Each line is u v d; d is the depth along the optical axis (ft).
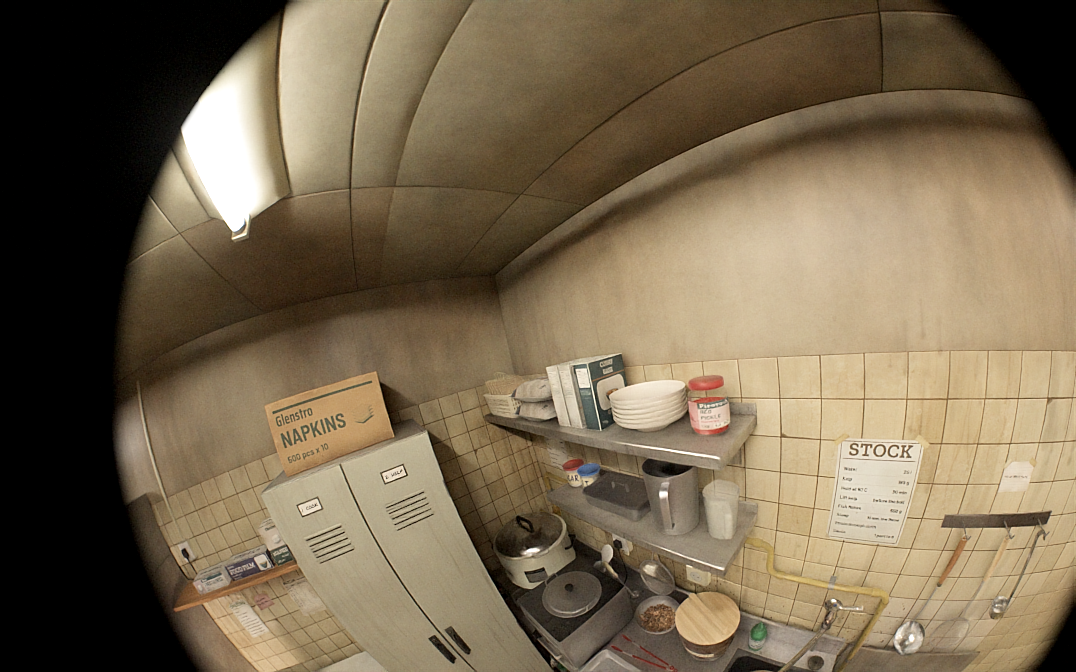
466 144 1.284
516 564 3.472
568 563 3.628
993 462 0.810
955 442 1.061
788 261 1.678
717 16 0.530
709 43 0.724
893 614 1.389
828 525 1.861
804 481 1.976
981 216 0.586
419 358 3.623
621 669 2.421
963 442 1.011
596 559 4.486
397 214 1.737
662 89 1.122
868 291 1.357
